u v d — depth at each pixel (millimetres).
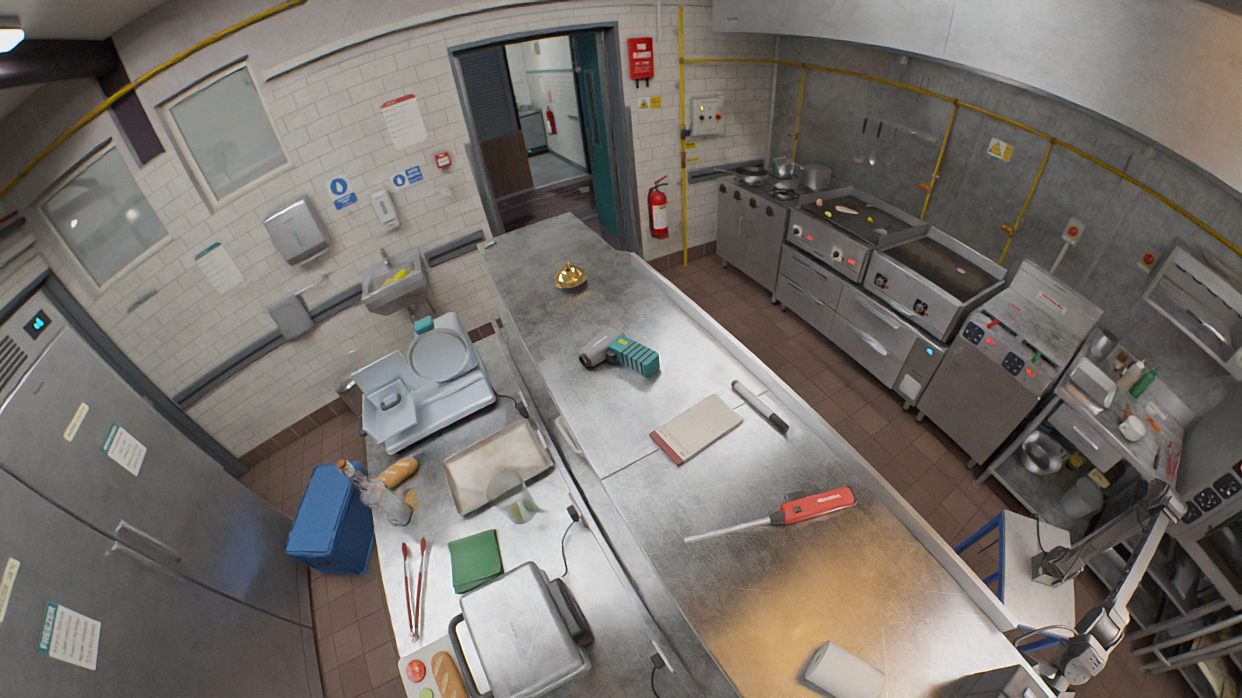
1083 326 1659
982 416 1933
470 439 1285
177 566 838
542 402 1387
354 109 1405
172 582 784
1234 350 846
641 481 599
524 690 725
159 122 708
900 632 451
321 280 1855
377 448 1257
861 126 2323
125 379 1160
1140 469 1187
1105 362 1478
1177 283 1130
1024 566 1037
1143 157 1024
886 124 2156
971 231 2082
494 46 1684
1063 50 671
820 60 2236
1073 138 1275
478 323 2860
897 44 1112
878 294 2227
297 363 2077
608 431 657
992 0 736
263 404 2037
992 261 2028
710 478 602
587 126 2800
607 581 1001
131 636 513
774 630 463
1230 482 821
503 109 4179
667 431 648
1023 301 1884
